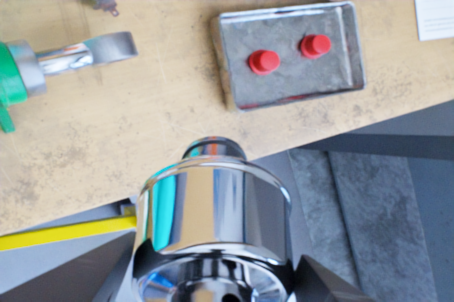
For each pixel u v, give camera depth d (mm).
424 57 577
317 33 512
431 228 1301
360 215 1545
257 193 129
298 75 506
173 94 457
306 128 518
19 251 1245
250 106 484
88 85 425
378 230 1492
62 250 1287
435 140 1023
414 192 1310
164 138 456
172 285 119
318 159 1588
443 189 1221
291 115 509
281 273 118
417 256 1381
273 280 119
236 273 116
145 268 117
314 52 496
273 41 492
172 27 452
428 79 582
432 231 1301
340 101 533
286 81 501
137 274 119
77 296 88
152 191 135
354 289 110
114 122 436
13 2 398
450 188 1201
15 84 348
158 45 448
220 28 448
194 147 159
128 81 439
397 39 559
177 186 129
